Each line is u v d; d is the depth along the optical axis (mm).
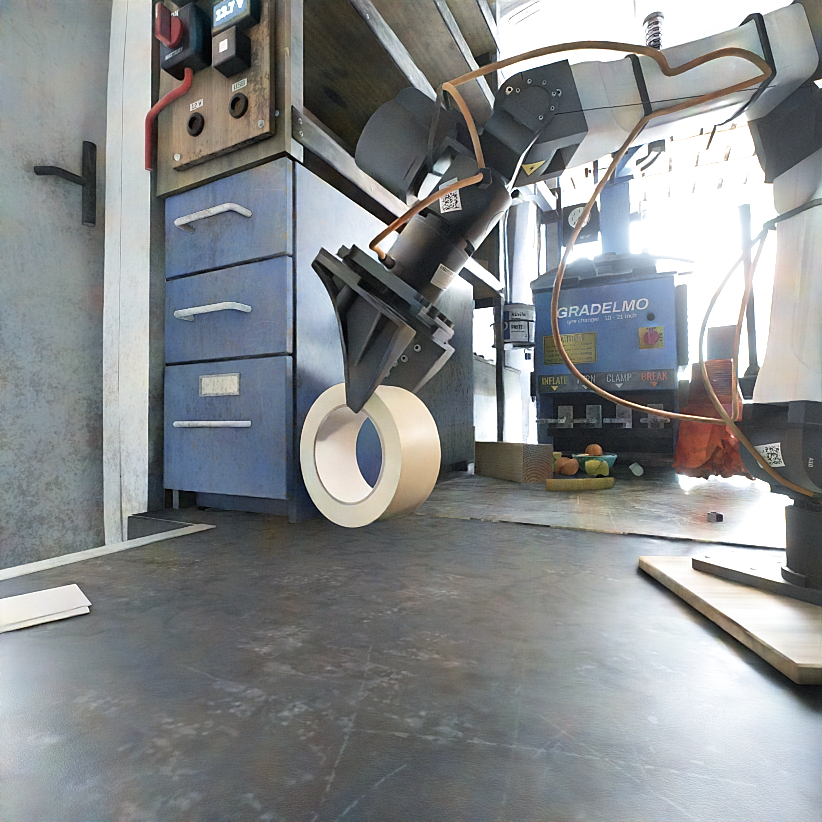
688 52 363
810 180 367
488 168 348
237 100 715
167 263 827
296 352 714
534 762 212
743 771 206
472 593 419
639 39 2277
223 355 757
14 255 801
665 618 363
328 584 445
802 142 383
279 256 719
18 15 808
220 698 263
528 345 1742
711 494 921
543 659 303
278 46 710
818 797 192
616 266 1632
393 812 186
